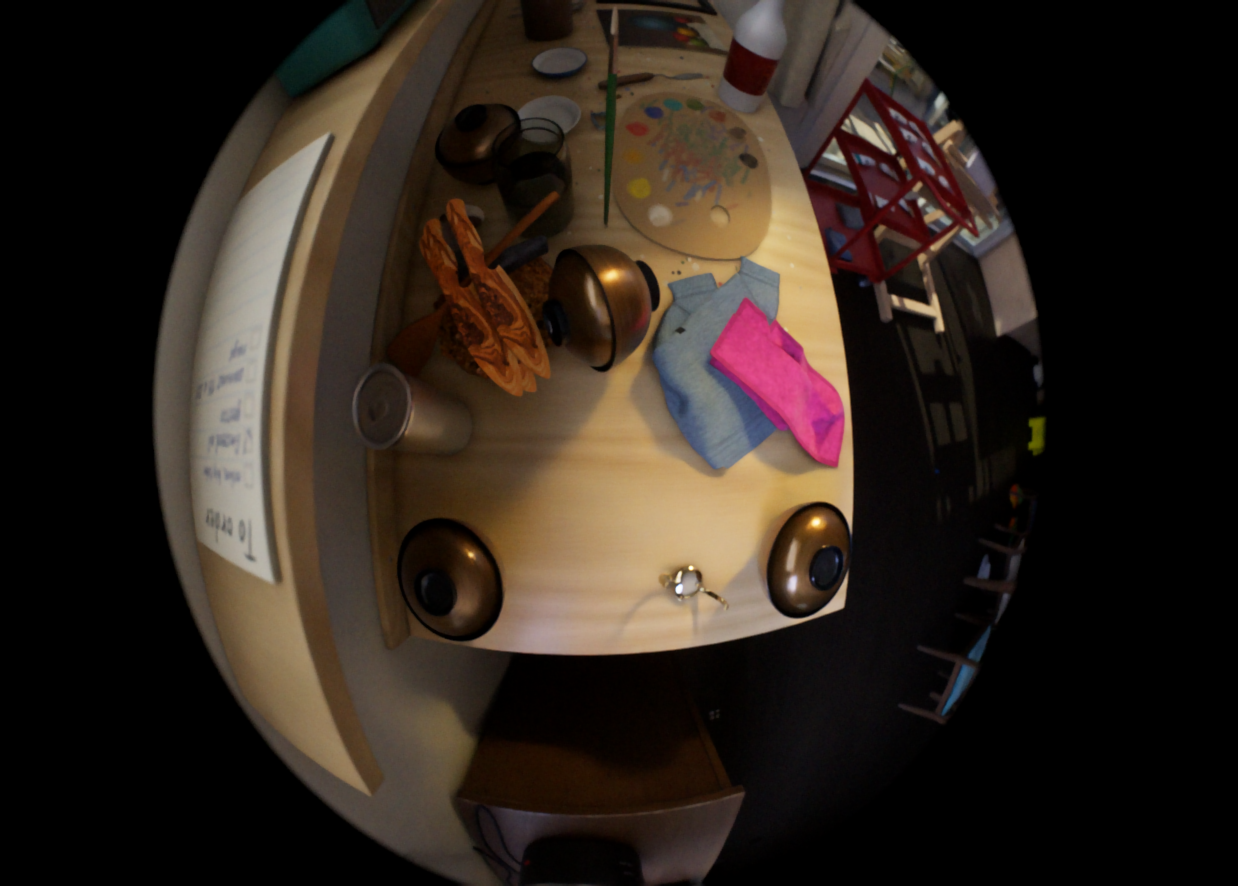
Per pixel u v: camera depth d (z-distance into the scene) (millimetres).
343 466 301
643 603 379
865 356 1244
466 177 376
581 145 443
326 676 93
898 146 555
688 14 503
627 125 443
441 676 452
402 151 362
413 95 344
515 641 372
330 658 101
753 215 428
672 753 474
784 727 1062
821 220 1168
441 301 388
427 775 302
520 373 354
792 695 1084
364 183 295
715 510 391
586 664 858
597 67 468
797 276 424
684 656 1115
